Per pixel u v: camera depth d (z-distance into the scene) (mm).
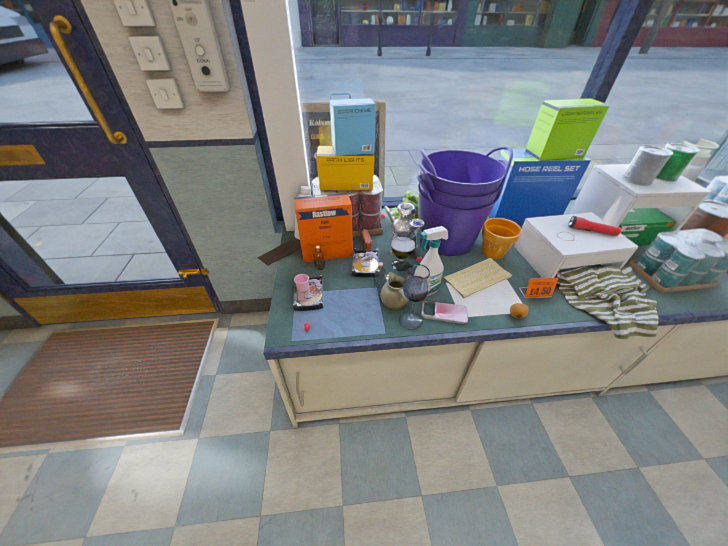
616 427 1355
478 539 1072
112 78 999
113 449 1271
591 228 1146
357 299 1086
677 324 1059
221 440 1301
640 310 1032
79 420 1351
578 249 1081
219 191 1298
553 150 1209
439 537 1075
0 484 1176
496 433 1333
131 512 1118
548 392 1372
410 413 1393
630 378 1359
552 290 1089
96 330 1708
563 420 1376
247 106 1119
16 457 1245
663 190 1157
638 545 1063
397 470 1226
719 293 1125
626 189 1179
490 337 989
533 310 1056
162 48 949
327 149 1209
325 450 1277
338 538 1071
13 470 1211
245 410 1396
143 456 1253
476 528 1094
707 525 1104
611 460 1258
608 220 1266
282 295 1097
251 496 1158
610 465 1245
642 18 1121
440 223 1154
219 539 1066
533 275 1188
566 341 1087
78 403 1406
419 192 1169
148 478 1197
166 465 1230
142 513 1116
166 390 1456
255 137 1209
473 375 1186
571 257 1072
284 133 1111
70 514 1111
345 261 1239
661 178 1213
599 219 1227
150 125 1103
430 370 1172
